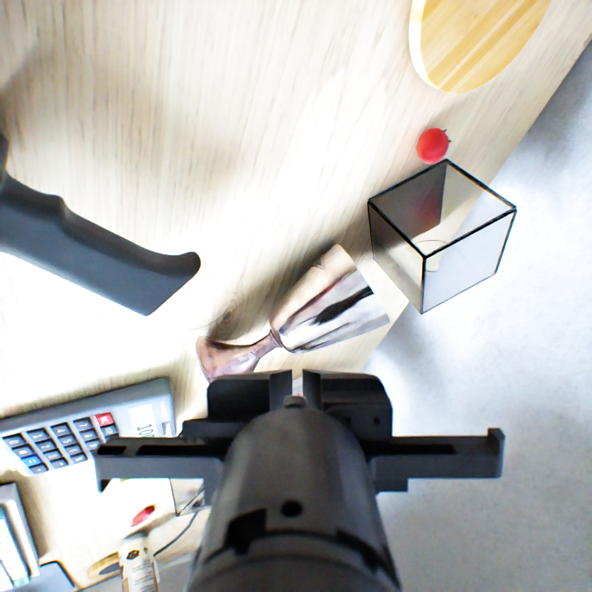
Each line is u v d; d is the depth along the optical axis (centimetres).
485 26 21.8
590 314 31.3
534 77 27.7
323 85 21.4
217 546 8.6
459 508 44.5
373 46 21.0
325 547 8.0
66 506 45.9
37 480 38.9
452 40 21.5
